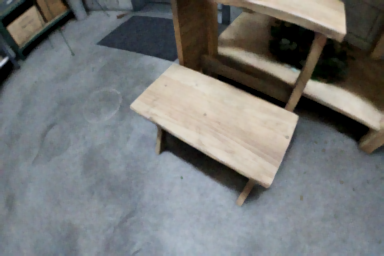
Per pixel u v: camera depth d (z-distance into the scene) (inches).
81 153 27.23
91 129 29.68
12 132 31.36
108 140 28.22
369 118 20.19
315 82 24.19
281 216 20.46
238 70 21.59
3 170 25.94
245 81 22.26
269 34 31.33
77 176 25.06
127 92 33.63
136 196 23.20
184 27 17.99
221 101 18.17
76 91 35.59
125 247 19.55
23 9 49.24
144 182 24.21
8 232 19.07
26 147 28.69
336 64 22.07
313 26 8.87
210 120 17.07
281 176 23.23
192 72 20.74
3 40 47.17
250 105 17.67
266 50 28.57
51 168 25.95
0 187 23.80
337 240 17.52
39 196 23.18
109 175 24.98
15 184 24.27
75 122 30.88
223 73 23.46
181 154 26.12
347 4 24.87
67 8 59.33
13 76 45.92
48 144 28.67
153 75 35.52
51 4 51.77
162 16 50.38
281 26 27.72
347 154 23.67
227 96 18.46
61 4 55.79
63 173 25.40
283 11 9.32
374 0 20.45
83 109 32.43
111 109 31.70
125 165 25.72
